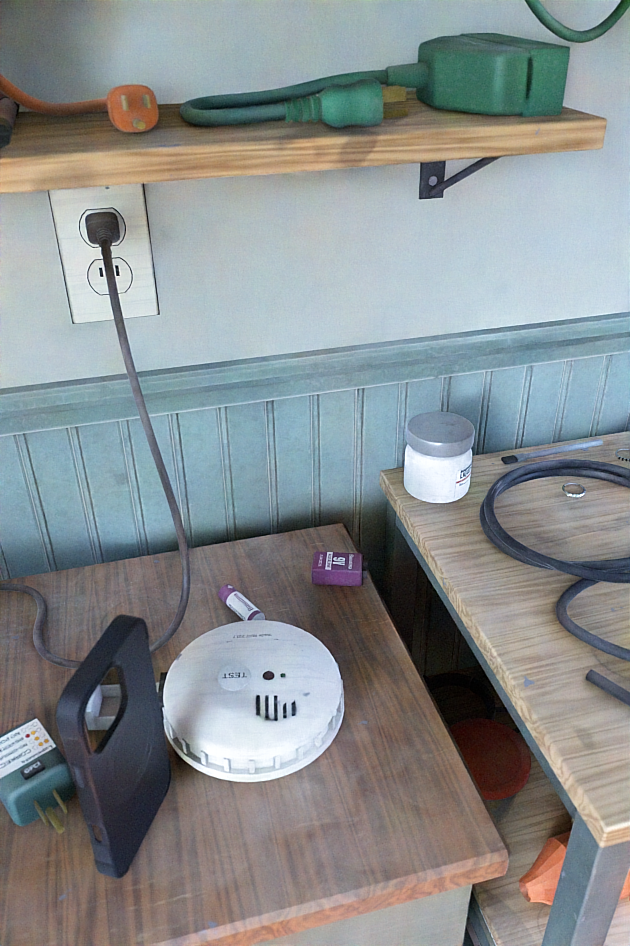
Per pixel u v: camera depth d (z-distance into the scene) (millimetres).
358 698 599
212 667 577
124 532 784
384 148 490
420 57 563
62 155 447
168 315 684
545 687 540
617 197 735
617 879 503
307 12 592
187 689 563
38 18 551
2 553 763
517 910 709
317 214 672
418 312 744
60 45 563
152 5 564
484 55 510
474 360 778
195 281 675
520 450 798
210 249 664
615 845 479
